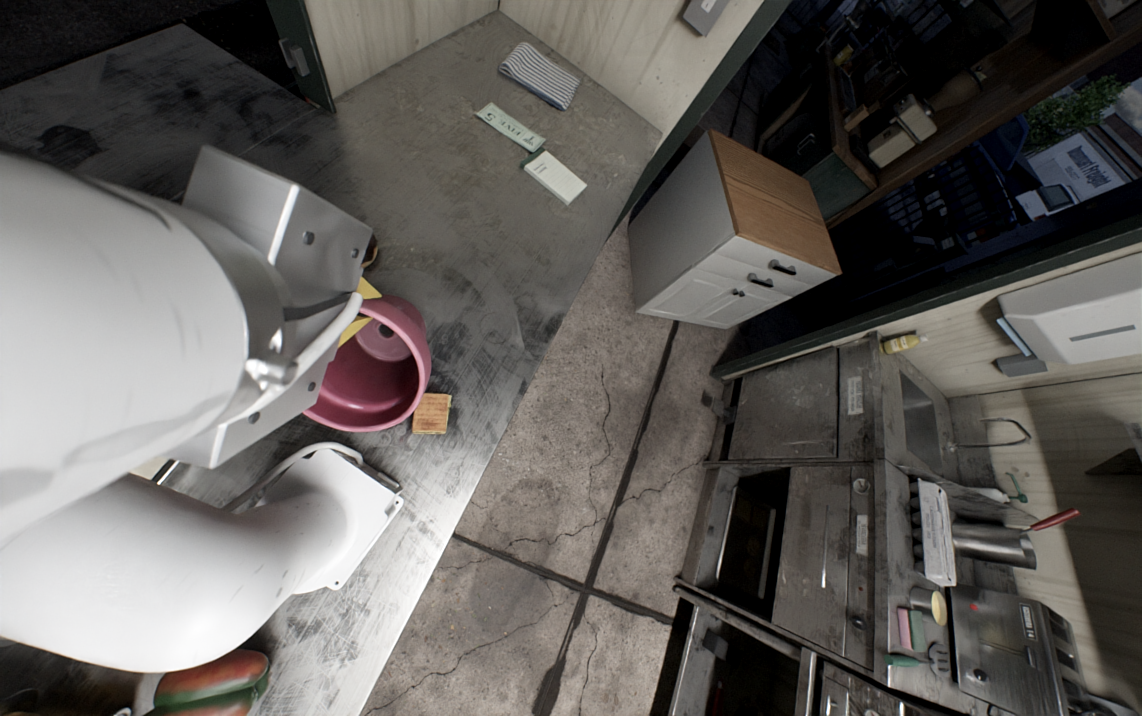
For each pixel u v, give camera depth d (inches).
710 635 49.24
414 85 25.14
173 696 9.71
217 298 2.90
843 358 51.06
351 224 6.23
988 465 43.06
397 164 22.36
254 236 4.20
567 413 60.26
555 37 33.36
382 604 14.81
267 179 4.12
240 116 18.85
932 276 77.08
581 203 28.33
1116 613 28.85
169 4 52.29
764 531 63.25
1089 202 55.28
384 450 16.95
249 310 3.32
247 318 3.29
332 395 12.67
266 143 19.04
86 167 14.83
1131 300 26.25
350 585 14.55
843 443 44.12
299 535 8.69
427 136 24.11
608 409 63.88
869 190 76.41
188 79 18.17
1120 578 29.64
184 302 2.52
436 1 25.03
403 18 23.20
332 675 13.23
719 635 51.10
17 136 13.96
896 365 46.56
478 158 25.40
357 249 6.81
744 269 56.78
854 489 39.04
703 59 30.06
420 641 41.11
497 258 23.31
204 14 54.45
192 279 2.66
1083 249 28.37
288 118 20.09
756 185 54.31
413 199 22.05
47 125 14.60
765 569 59.82
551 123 30.18
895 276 78.87
